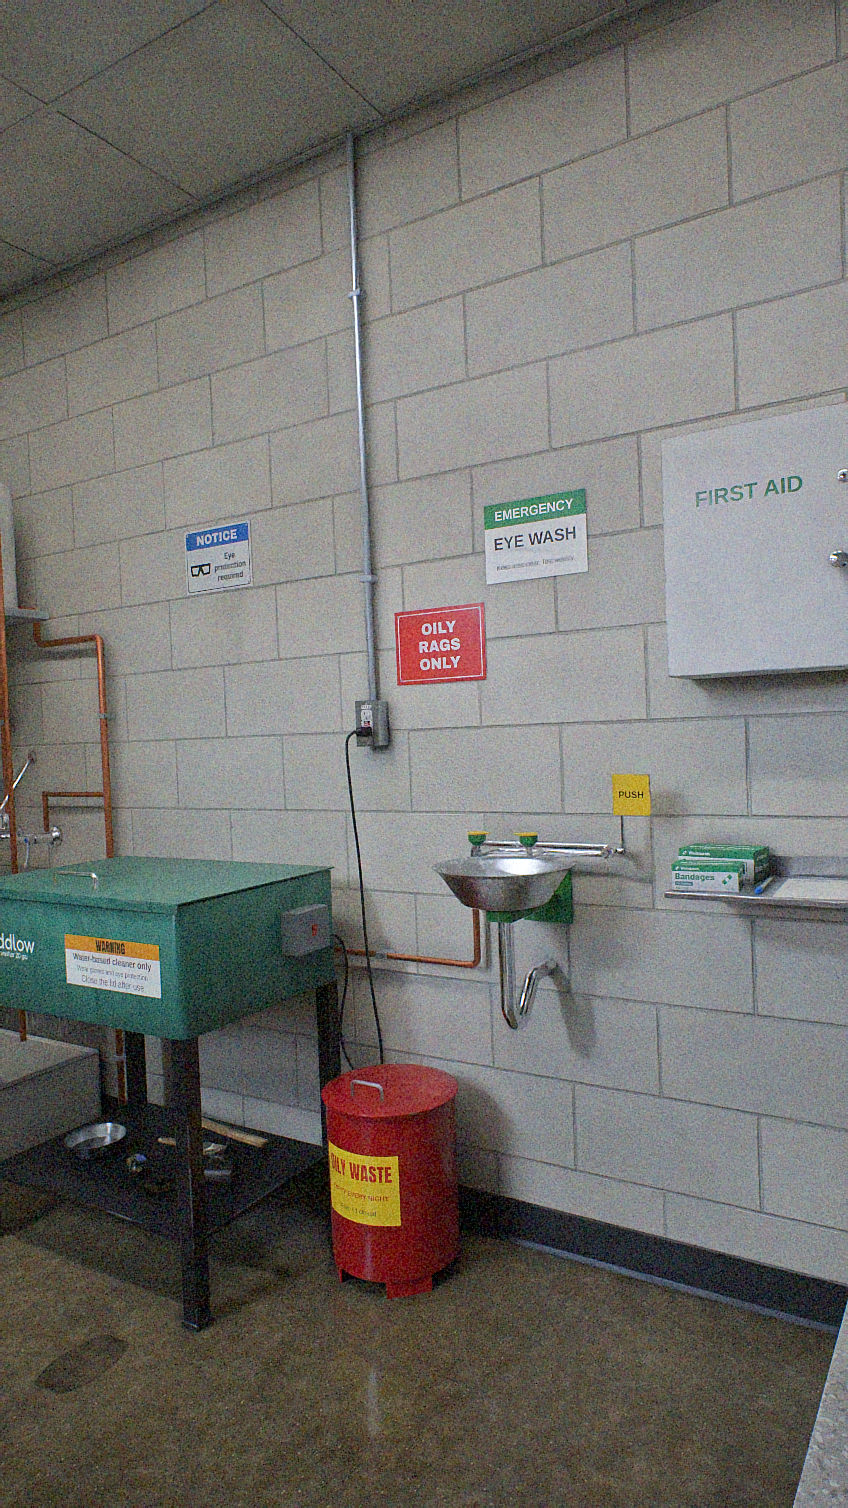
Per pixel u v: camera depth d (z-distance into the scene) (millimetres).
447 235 2195
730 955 1922
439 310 2215
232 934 2029
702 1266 1977
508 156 2105
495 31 1990
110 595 2859
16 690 3122
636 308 1967
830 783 1807
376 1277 2010
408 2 1901
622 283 1980
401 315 2270
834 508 1643
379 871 2376
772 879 1818
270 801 2557
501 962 1941
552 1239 2159
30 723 3090
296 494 2464
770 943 1879
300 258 2424
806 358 1797
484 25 1972
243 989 2054
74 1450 1613
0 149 2317
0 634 2751
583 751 2072
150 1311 1998
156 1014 1943
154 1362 1833
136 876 2300
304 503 2451
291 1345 1868
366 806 2388
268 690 2544
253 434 2532
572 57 2016
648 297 1952
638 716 2002
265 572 2531
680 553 1788
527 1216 2191
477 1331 1888
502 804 2183
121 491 2814
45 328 2965
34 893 2129
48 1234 2329
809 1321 1863
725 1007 1932
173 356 2677
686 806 1956
